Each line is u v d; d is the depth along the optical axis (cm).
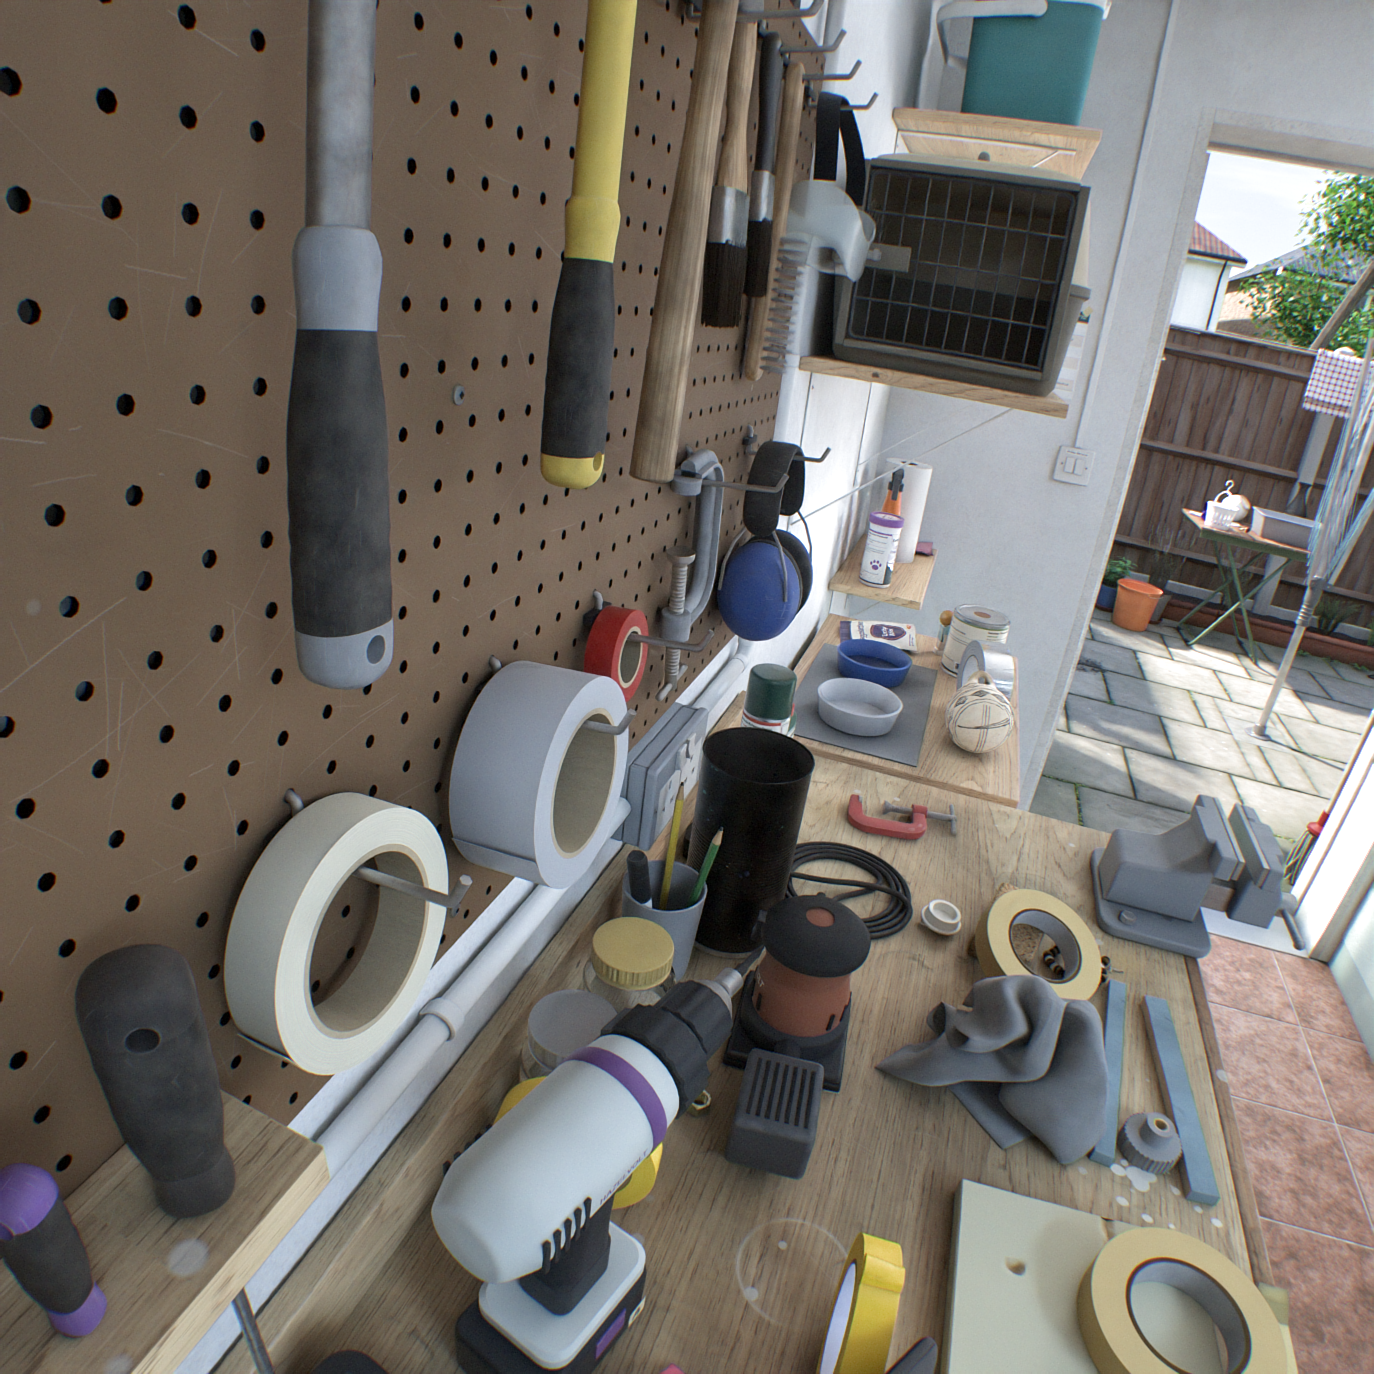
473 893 49.4
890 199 123.8
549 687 43.0
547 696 42.4
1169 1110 65.9
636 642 58.0
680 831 97.9
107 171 18.4
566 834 47.8
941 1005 73.8
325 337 21.5
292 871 29.2
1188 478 518.7
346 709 34.0
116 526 21.7
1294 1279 133.1
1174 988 81.1
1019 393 100.6
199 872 27.9
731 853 76.2
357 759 35.6
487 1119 61.5
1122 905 91.3
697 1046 43.6
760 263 62.3
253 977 28.2
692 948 81.8
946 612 162.3
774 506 77.5
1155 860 89.5
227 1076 31.3
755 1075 61.2
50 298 18.1
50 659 20.7
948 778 121.6
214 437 24.2
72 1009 23.5
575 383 35.9
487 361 37.2
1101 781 306.8
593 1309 43.6
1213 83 159.0
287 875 29.1
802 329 104.3
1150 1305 49.3
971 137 133.4
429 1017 50.8
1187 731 357.3
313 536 23.1
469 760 41.4
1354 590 501.0
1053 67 123.9
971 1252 52.8
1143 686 401.2
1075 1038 63.5
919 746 129.1
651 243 50.0
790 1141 56.2
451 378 35.0
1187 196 169.3
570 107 37.3
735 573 81.1
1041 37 122.7
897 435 213.7
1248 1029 192.7
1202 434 506.0
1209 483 514.1
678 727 82.5
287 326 25.7
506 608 45.0
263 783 30.2
